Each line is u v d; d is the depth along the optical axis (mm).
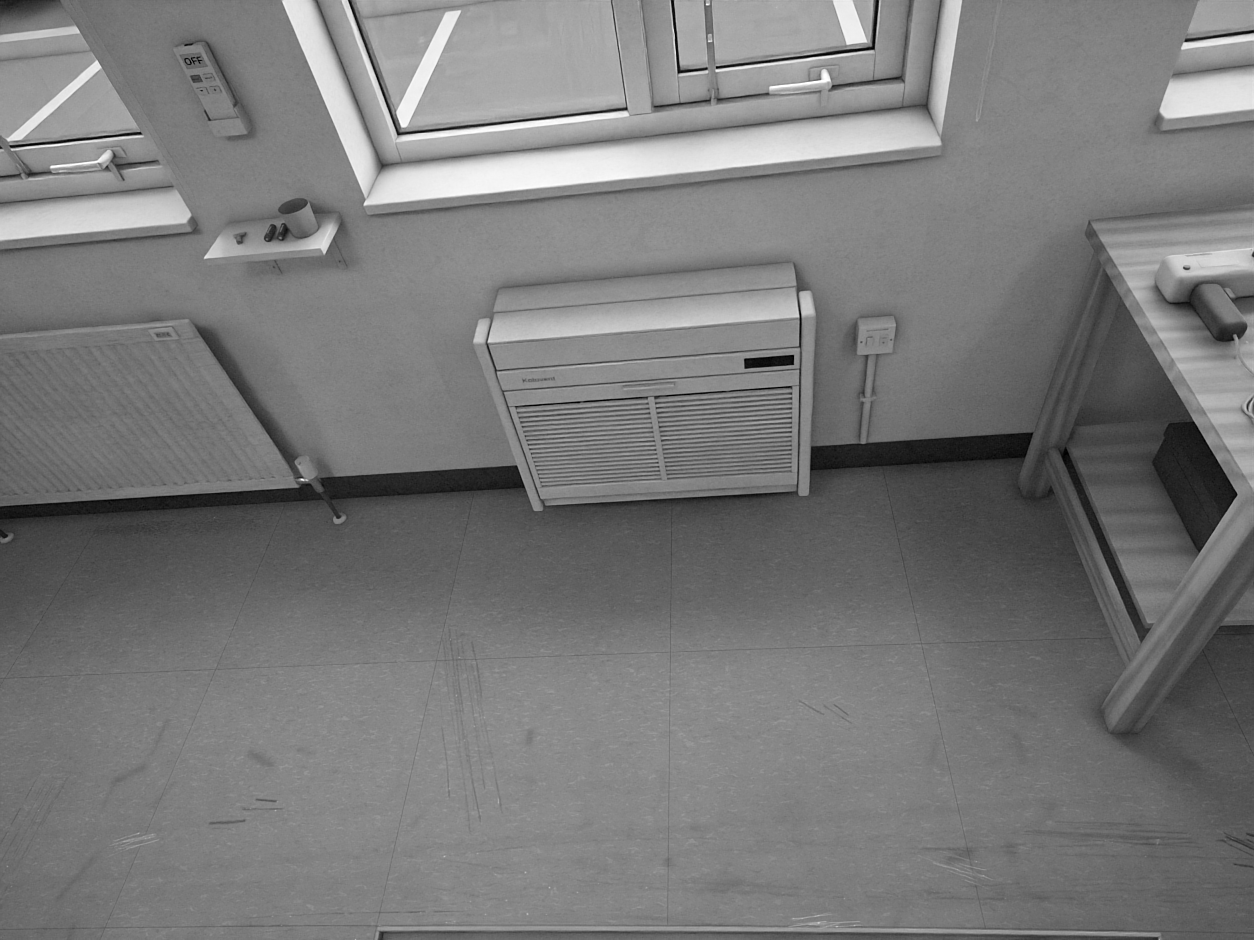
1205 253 1462
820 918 1610
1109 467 1971
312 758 1974
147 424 2193
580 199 1749
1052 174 1677
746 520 2281
